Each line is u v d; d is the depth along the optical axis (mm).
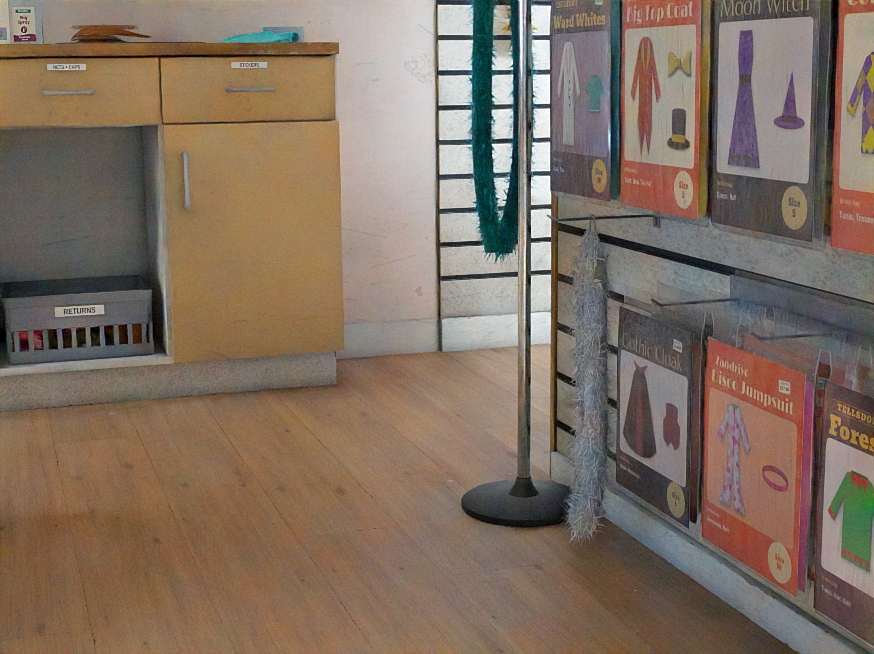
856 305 1766
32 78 3183
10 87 3171
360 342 3955
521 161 2457
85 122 3239
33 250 3618
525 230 2479
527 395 2538
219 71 3320
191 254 3377
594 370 2223
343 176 3867
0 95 3166
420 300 4008
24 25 3423
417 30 3862
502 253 2609
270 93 3370
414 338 4007
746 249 2005
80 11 3560
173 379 3478
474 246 4012
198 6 3655
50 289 3595
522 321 2511
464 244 4015
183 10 3644
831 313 1806
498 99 3956
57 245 3636
